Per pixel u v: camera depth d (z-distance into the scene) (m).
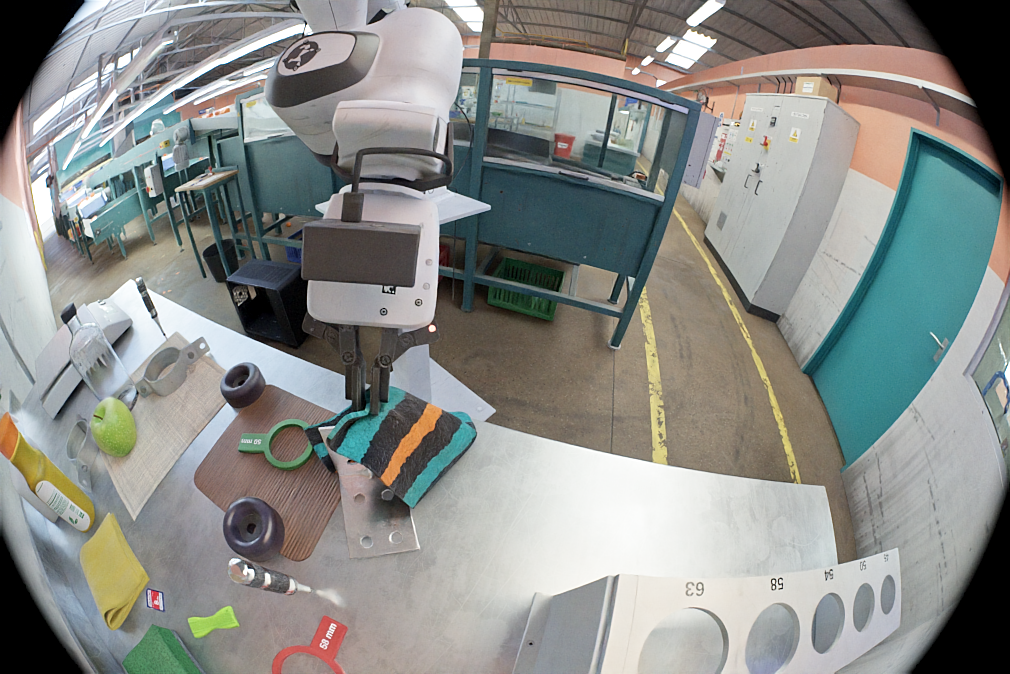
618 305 2.145
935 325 0.593
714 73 3.779
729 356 1.870
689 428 1.413
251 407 0.330
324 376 0.390
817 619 0.149
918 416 0.623
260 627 0.159
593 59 5.219
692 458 1.283
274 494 0.260
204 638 0.122
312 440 0.305
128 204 1.945
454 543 0.263
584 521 0.288
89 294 1.627
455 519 0.281
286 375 0.382
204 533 0.206
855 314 1.372
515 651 0.189
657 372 1.690
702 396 1.580
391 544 0.250
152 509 0.195
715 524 0.280
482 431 0.360
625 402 1.513
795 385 1.714
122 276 1.911
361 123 0.154
